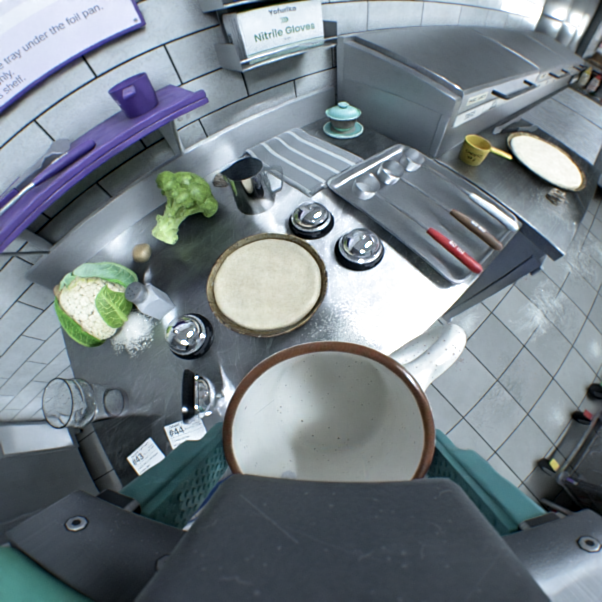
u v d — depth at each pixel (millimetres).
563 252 407
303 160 587
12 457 635
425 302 412
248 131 580
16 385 668
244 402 100
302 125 662
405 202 499
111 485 1054
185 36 321
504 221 414
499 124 579
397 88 474
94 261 557
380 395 152
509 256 560
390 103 528
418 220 438
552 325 1122
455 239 449
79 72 263
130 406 397
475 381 1093
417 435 87
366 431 147
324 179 547
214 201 503
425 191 467
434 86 401
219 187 592
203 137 552
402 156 516
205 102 319
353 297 432
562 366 1018
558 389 974
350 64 506
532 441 898
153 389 406
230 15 288
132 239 564
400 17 477
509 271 609
